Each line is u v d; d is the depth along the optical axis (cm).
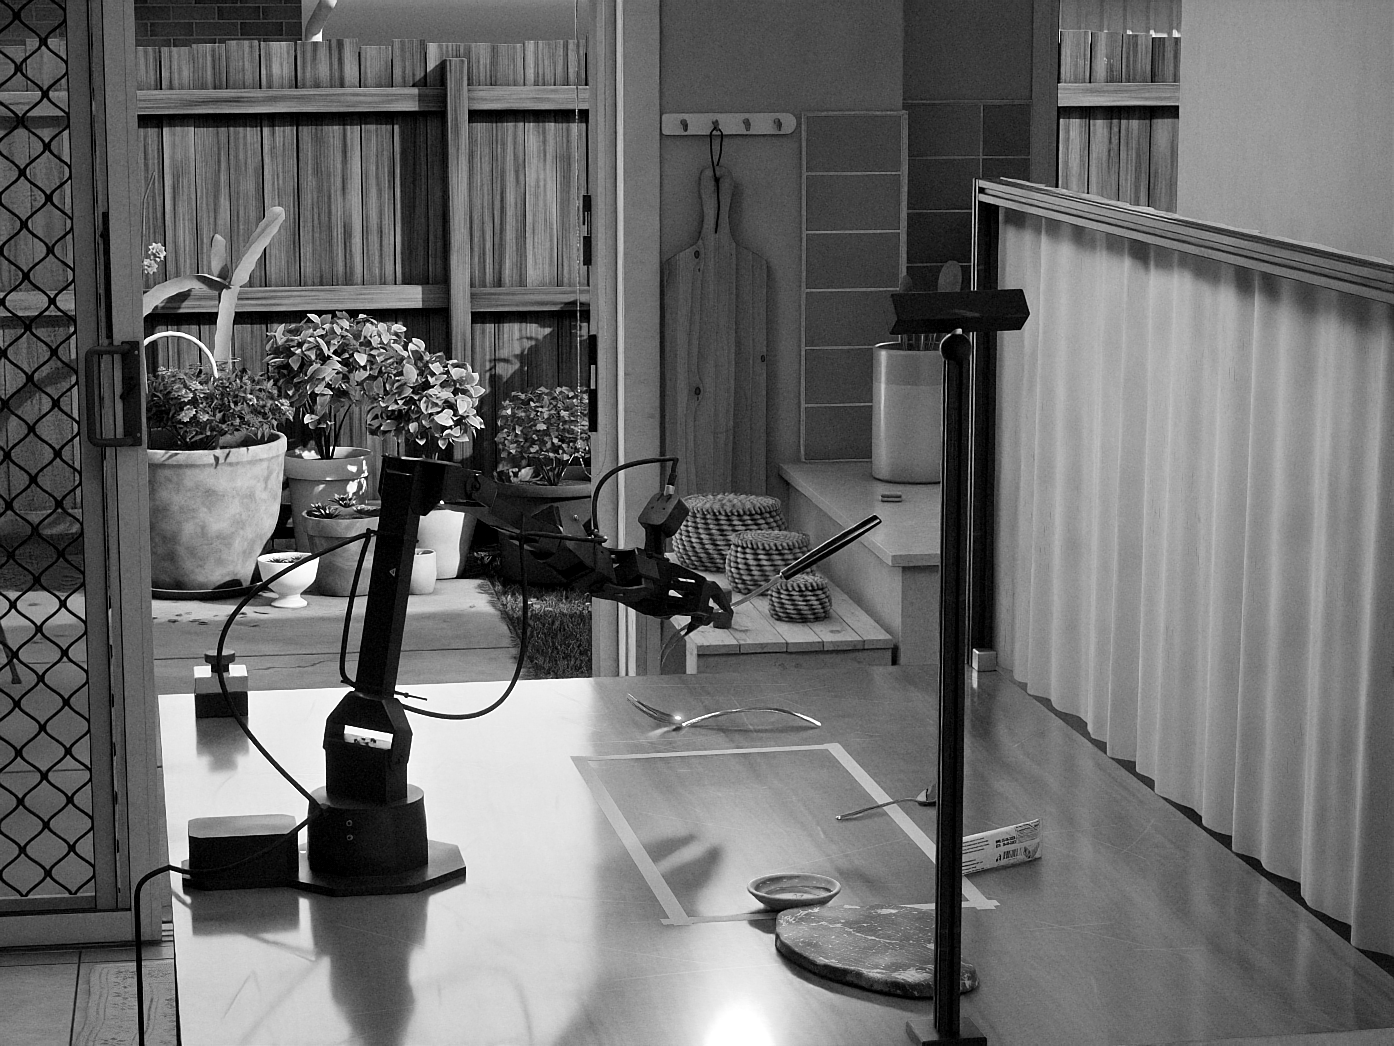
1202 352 351.3
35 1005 541.8
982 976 299.7
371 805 330.3
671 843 346.0
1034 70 614.3
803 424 569.1
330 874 330.6
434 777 374.8
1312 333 320.4
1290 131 335.8
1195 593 356.5
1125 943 309.9
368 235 969.6
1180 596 359.1
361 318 973.7
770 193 561.8
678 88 556.0
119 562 563.7
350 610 334.8
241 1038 282.0
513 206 975.2
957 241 617.2
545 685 423.9
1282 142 338.4
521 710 409.3
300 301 965.8
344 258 969.8
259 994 294.3
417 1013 288.9
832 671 432.5
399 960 304.6
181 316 964.8
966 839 332.4
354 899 324.9
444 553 924.4
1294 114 334.5
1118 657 381.9
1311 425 321.9
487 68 966.8
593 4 562.3
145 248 959.5
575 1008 290.3
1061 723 402.1
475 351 981.0
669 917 318.6
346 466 940.8
